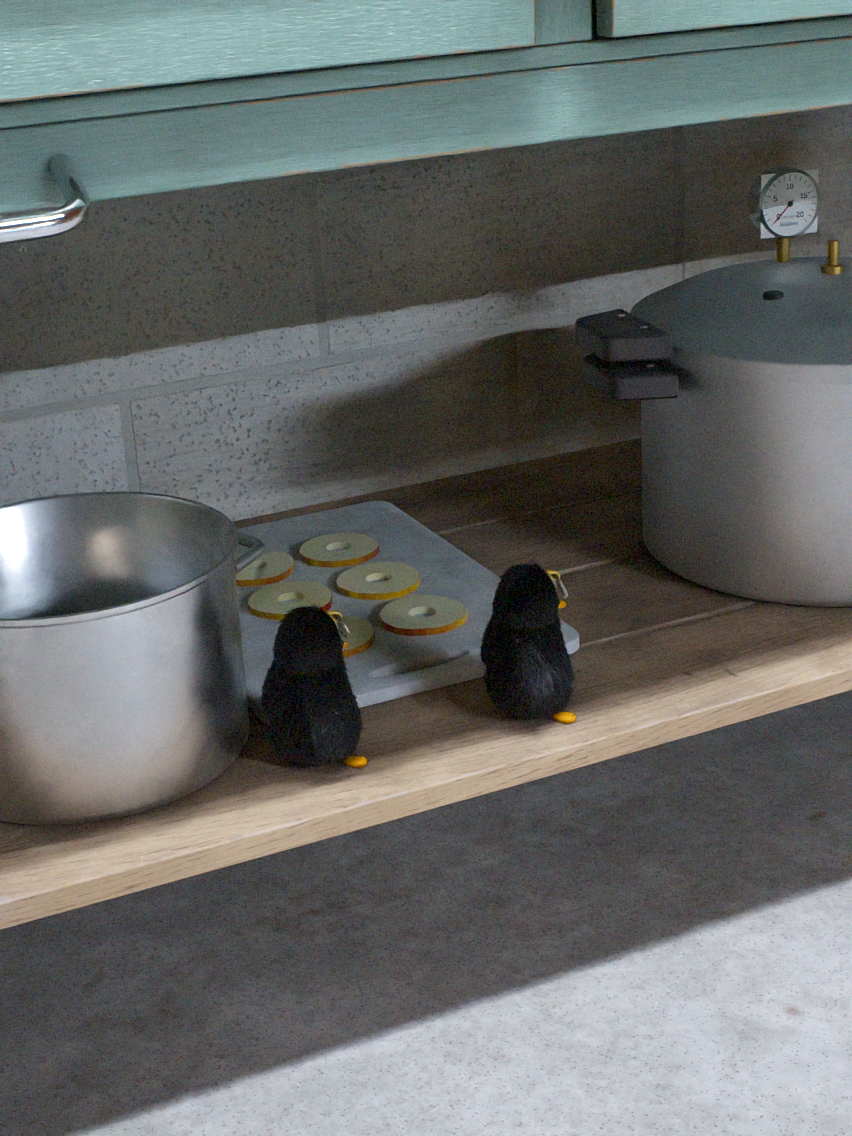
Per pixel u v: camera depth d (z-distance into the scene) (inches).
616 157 70.91
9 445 64.00
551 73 37.70
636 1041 50.34
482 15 35.98
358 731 47.57
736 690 50.51
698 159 72.48
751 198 59.61
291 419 68.44
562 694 49.07
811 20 40.06
